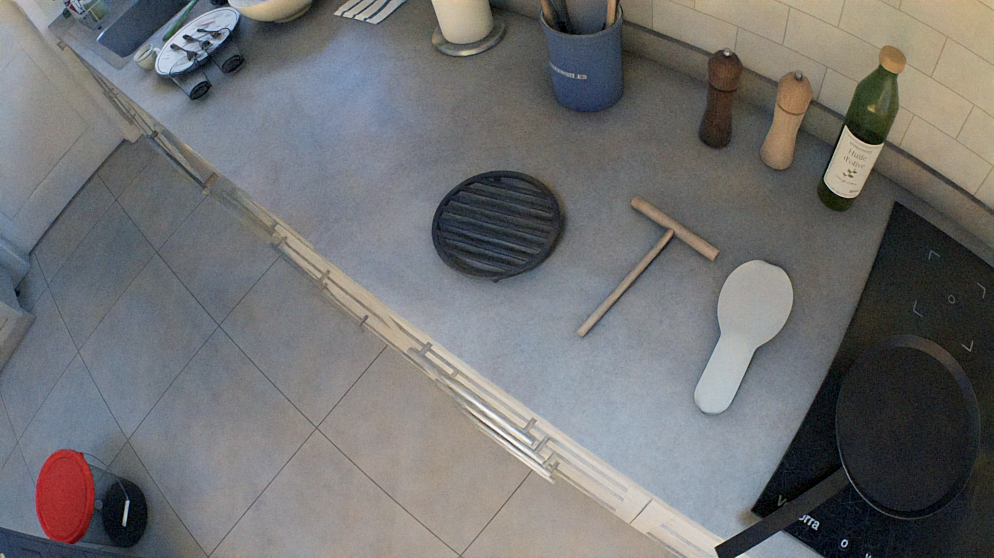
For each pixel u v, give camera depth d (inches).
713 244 28.42
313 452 65.20
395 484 61.56
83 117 95.77
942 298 23.54
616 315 27.75
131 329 80.57
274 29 47.40
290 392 69.64
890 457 20.79
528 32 39.27
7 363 84.89
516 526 56.83
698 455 23.69
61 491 55.07
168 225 89.62
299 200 35.71
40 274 93.96
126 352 78.63
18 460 73.47
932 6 17.92
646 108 33.64
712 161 30.85
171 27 53.09
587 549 54.14
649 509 33.54
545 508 57.17
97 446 71.56
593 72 31.22
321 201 35.23
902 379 22.28
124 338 80.06
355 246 32.95
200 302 79.76
